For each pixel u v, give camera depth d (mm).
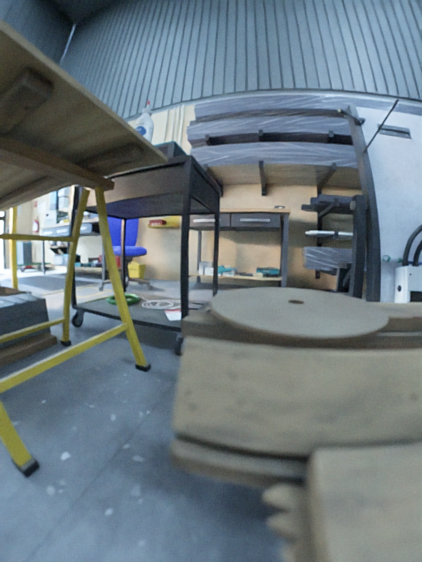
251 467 143
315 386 166
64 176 461
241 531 161
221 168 1951
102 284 1812
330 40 1883
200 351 203
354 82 1924
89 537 127
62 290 1652
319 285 2380
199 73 2459
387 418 134
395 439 122
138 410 411
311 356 180
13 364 456
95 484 203
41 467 199
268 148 1754
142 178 708
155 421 383
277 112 1722
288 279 2470
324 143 1756
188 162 650
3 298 602
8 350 475
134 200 797
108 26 2829
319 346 355
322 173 1839
